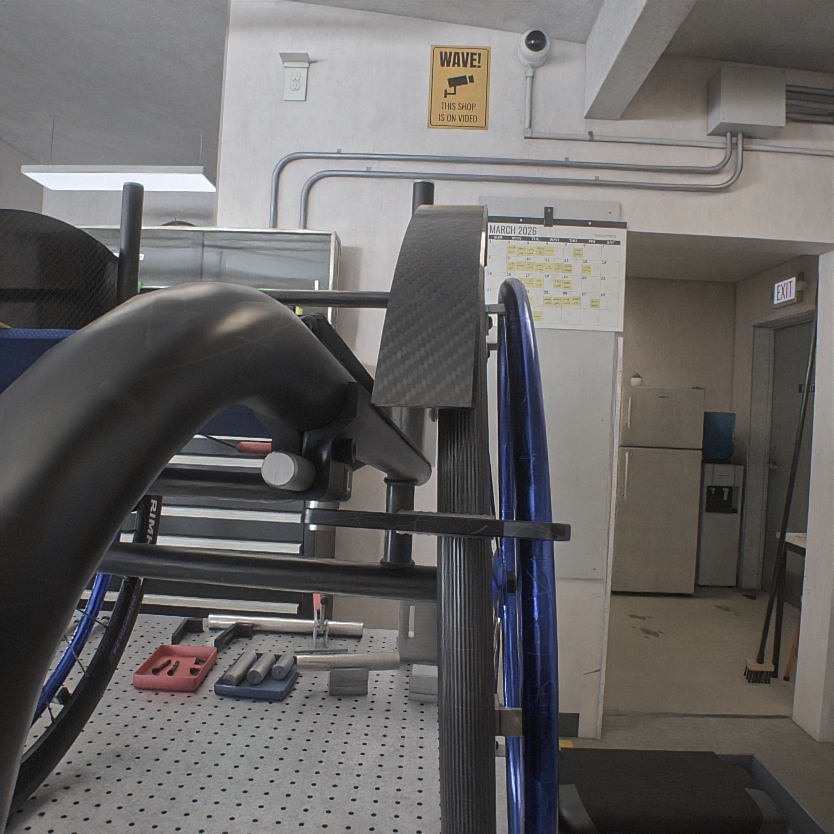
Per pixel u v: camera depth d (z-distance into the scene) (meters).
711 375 5.185
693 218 2.477
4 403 0.106
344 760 0.790
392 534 0.556
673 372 5.193
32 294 0.560
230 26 2.522
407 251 0.357
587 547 2.489
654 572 4.538
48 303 0.582
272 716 0.895
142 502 0.859
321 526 0.267
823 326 2.619
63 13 2.829
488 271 2.486
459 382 0.291
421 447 0.503
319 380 0.201
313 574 0.561
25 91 3.804
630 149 2.482
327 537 2.271
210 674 1.023
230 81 2.524
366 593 0.558
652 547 4.537
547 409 2.489
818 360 2.648
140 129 4.201
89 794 0.683
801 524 4.355
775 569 2.966
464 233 0.374
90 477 0.105
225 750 0.797
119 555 0.582
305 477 0.223
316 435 0.237
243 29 2.521
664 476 4.530
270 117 2.521
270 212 2.502
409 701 0.964
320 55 2.513
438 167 2.504
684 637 3.719
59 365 0.112
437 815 0.686
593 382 2.483
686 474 4.525
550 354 2.486
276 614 2.015
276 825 0.655
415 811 0.691
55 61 3.340
